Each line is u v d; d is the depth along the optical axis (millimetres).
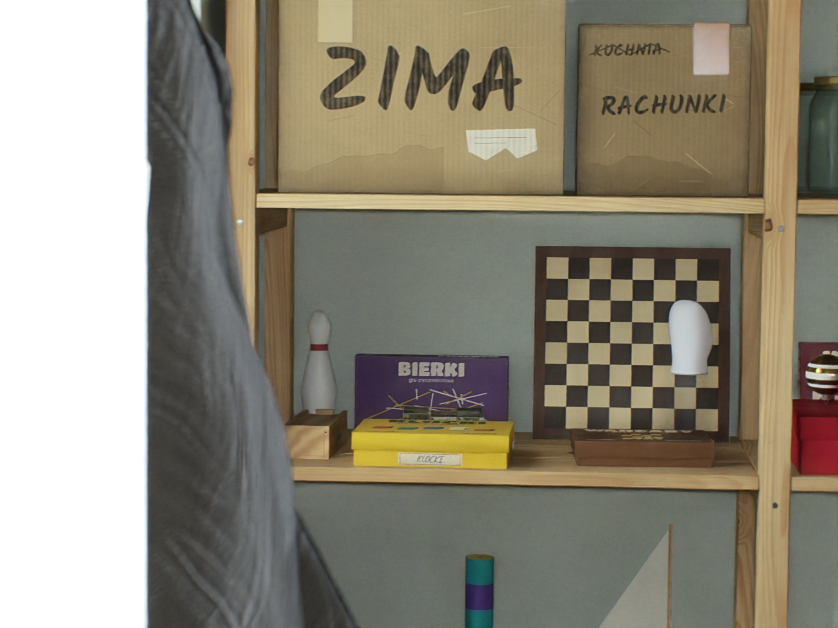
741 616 3348
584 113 3001
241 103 2968
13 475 478
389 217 3406
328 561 3454
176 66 669
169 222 652
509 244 3395
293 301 3396
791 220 2923
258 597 658
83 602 502
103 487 507
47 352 487
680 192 2996
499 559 3433
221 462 646
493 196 2954
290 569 693
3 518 476
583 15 3360
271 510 675
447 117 2989
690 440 3037
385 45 2987
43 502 488
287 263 3361
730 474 2966
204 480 640
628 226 3378
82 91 493
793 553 3397
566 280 3324
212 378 650
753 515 3335
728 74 2976
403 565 3446
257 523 660
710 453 3022
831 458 2968
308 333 3430
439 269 3406
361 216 3409
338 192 3005
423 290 3410
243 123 2970
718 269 3309
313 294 3424
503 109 2984
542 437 3300
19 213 476
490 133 2988
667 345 3302
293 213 3381
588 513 3417
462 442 2996
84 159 495
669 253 3317
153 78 663
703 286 3308
